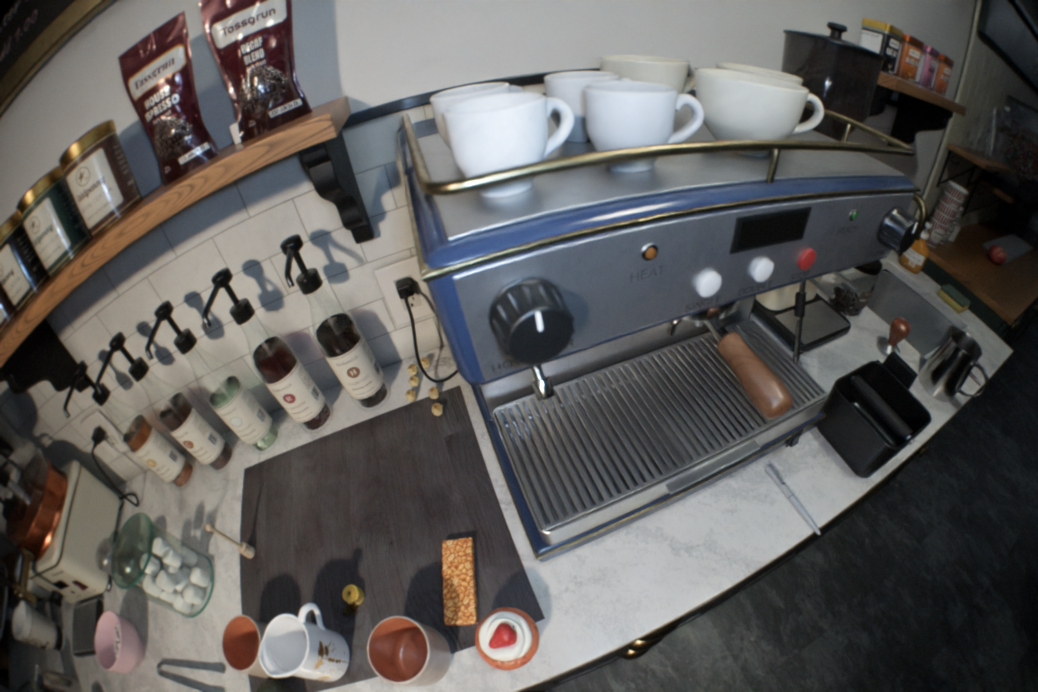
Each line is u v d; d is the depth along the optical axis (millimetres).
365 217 512
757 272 294
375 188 516
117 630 304
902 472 1583
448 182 171
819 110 271
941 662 1019
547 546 462
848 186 280
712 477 523
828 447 624
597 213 217
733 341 363
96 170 174
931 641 1083
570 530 447
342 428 656
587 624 462
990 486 1484
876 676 1044
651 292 267
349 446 630
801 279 339
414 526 543
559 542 466
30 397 267
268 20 221
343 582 479
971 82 772
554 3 426
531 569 509
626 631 456
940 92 641
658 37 520
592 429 566
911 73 575
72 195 178
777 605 1265
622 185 235
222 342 530
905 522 1424
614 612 472
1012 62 710
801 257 308
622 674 1141
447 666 407
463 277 199
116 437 465
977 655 994
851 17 563
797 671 1103
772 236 275
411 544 525
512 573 504
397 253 609
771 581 1324
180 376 511
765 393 333
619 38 502
